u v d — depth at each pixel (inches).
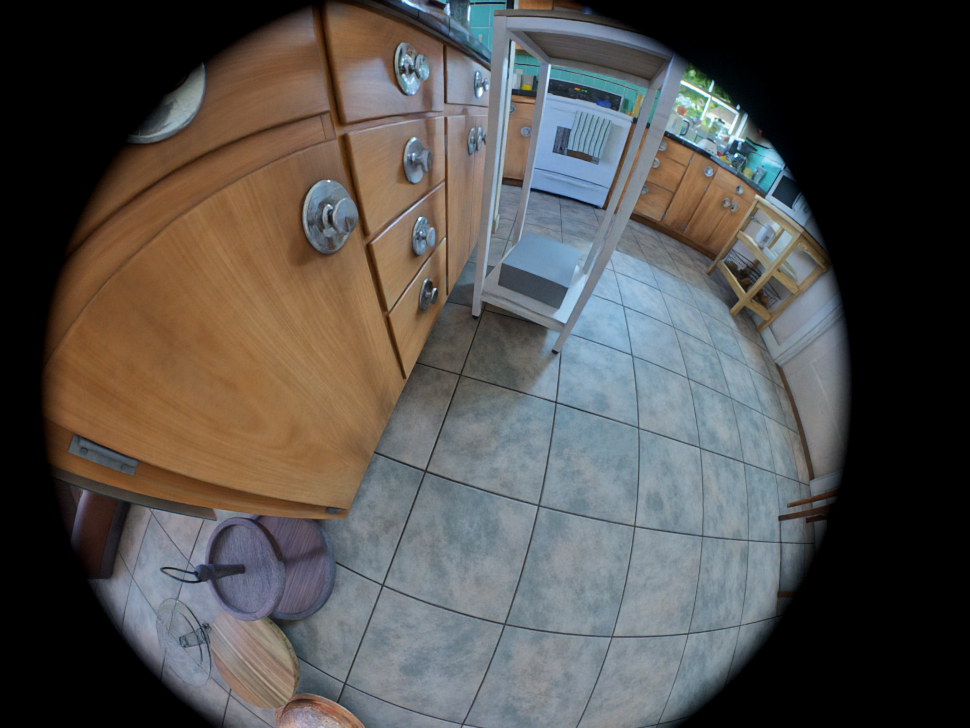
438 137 14.63
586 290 24.00
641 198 57.76
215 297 5.65
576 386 31.95
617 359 34.28
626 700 11.32
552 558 21.70
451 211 23.86
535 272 29.01
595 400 30.82
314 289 10.10
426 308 25.79
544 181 67.16
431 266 23.84
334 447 15.83
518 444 28.22
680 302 43.18
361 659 16.34
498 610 19.31
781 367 33.83
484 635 17.99
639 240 58.27
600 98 40.18
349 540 22.97
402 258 17.40
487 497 25.34
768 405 28.90
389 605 19.66
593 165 55.18
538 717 12.16
